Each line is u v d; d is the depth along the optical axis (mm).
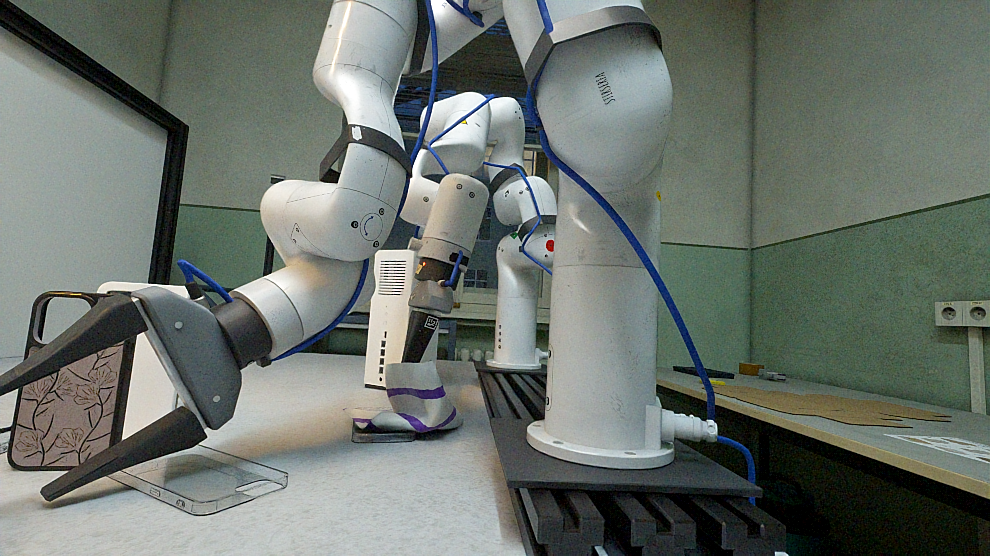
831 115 1884
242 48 2201
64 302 1136
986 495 616
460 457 482
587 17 309
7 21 930
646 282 366
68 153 1119
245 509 332
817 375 1858
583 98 308
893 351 1548
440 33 548
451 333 1638
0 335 989
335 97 424
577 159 324
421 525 322
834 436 856
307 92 2210
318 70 441
